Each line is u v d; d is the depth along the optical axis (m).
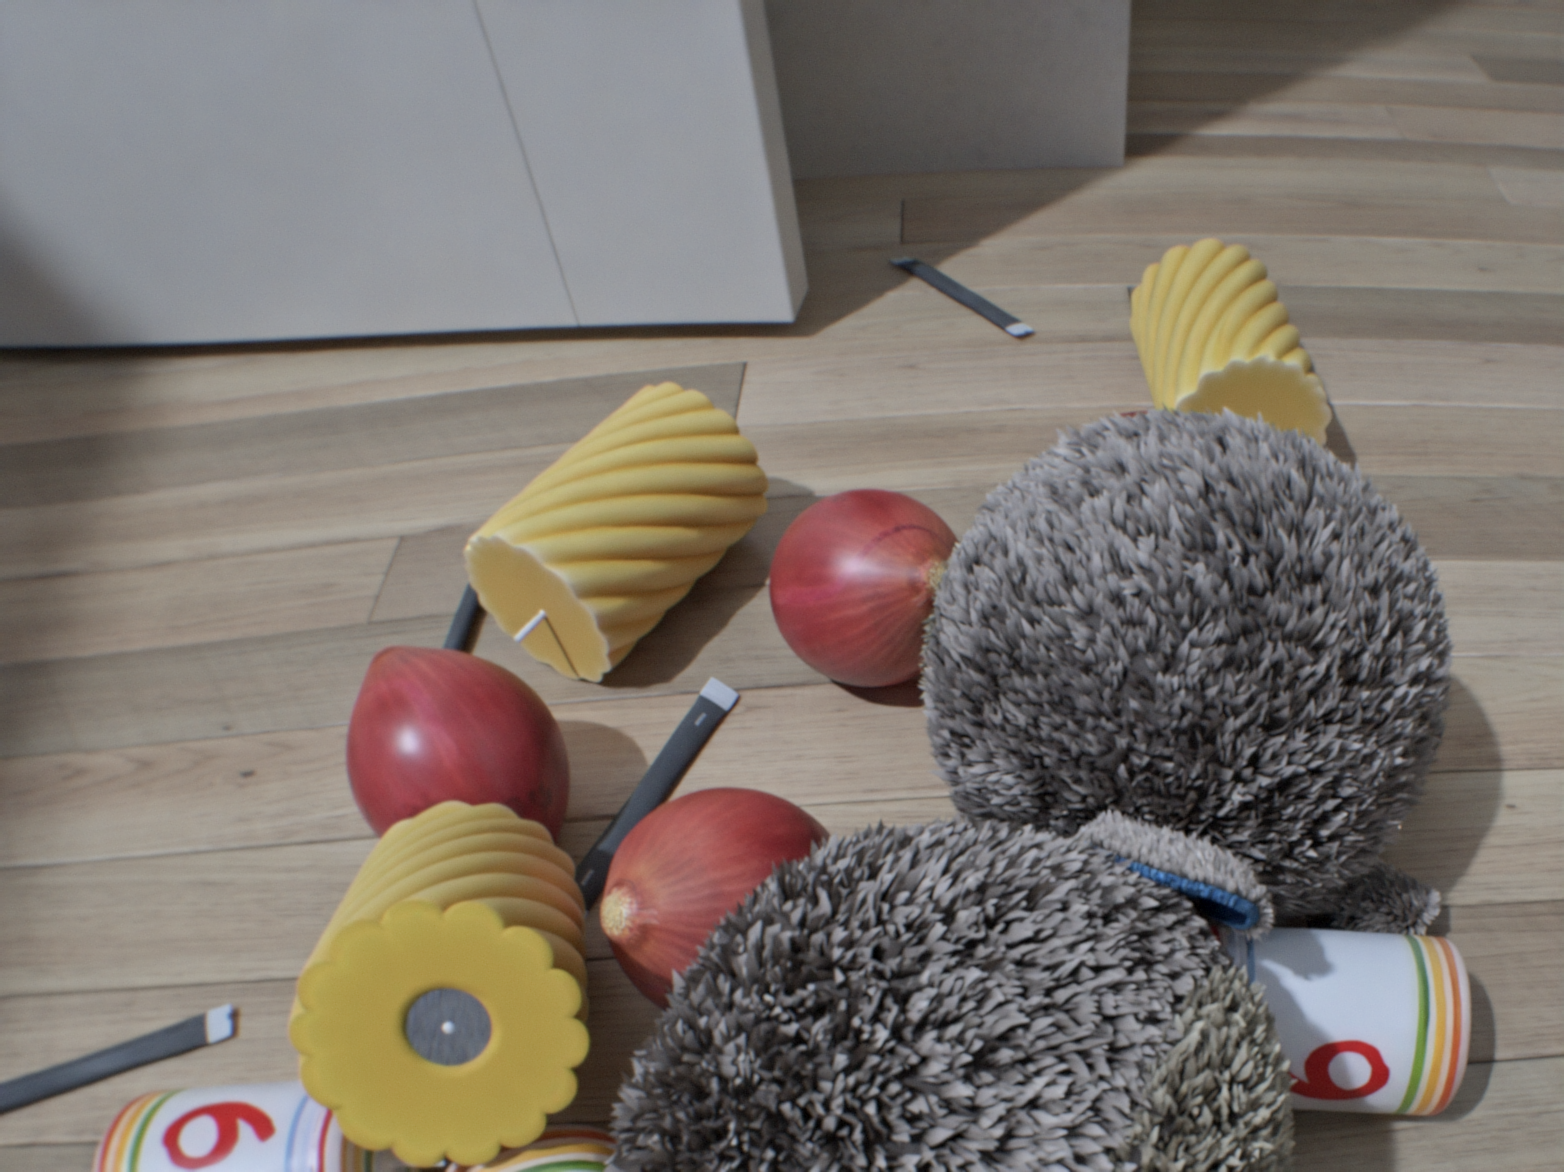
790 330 0.566
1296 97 0.743
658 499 0.405
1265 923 0.266
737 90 0.451
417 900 0.249
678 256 0.517
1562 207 0.667
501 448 0.516
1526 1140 0.343
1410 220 0.646
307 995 0.245
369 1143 0.261
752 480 0.437
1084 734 0.273
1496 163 0.698
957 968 0.207
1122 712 0.271
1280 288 0.595
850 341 0.560
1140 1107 0.205
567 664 0.427
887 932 0.214
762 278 0.527
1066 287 0.592
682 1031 0.221
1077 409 0.529
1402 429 0.529
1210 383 0.446
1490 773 0.418
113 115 0.457
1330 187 0.666
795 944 0.223
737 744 0.418
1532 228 0.649
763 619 0.452
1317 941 0.322
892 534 0.375
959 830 0.249
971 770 0.297
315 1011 0.247
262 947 0.370
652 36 0.431
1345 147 0.699
